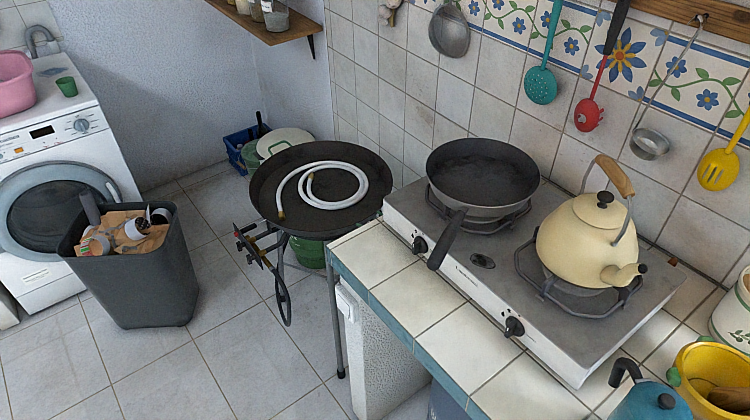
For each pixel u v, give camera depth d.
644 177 1.105
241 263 2.352
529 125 1.313
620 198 1.179
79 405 1.834
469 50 1.374
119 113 2.449
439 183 1.113
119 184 2.045
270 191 1.625
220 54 2.604
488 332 0.986
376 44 1.722
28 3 1.980
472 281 0.997
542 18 1.143
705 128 0.955
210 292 2.224
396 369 1.619
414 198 1.155
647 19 0.956
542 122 1.274
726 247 1.021
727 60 0.876
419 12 1.474
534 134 1.312
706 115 0.944
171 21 2.364
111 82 2.347
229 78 2.712
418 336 0.982
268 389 1.873
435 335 0.982
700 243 1.063
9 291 2.191
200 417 1.795
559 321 0.896
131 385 1.891
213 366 1.948
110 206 1.934
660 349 0.954
